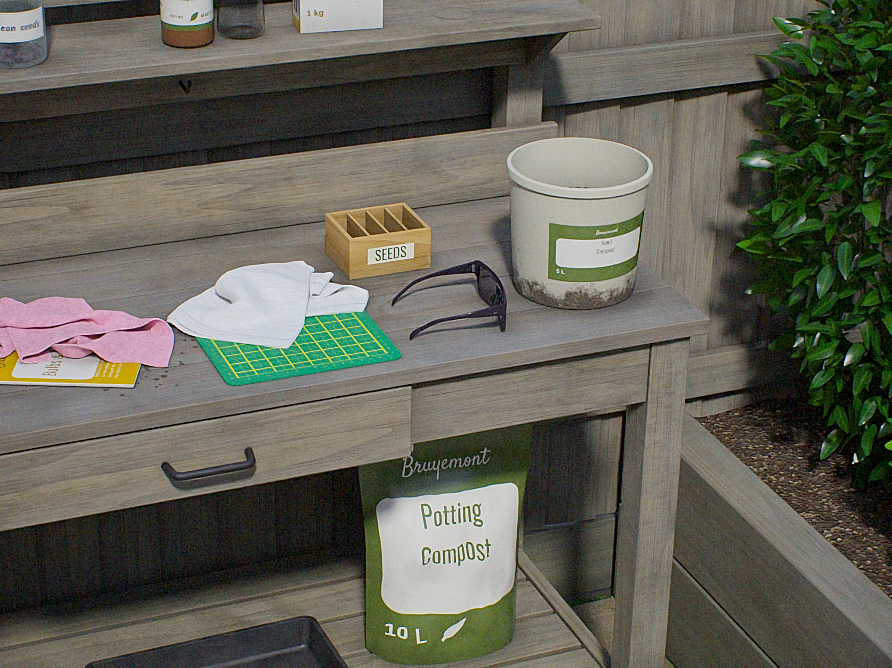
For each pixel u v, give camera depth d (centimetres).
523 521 355.8
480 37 297.7
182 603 332.5
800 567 316.2
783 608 322.1
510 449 314.1
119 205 300.8
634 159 293.1
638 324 284.8
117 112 305.5
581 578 379.5
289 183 309.9
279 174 308.6
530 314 287.0
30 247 298.1
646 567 303.3
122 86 293.4
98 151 306.9
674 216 355.7
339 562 344.5
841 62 334.9
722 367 369.3
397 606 314.6
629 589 306.0
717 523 338.3
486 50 313.5
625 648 310.4
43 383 264.5
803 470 353.7
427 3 307.8
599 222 282.0
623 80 336.8
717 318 368.3
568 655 321.8
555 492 370.4
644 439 293.7
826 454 345.4
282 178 309.1
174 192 303.3
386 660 319.3
